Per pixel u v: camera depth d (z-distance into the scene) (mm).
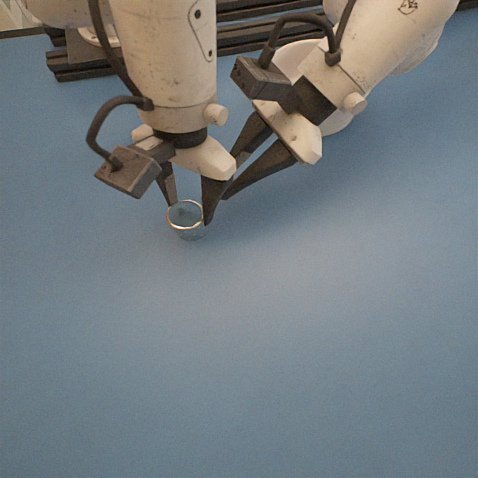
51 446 408
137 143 321
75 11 263
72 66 630
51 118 620
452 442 400
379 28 305
